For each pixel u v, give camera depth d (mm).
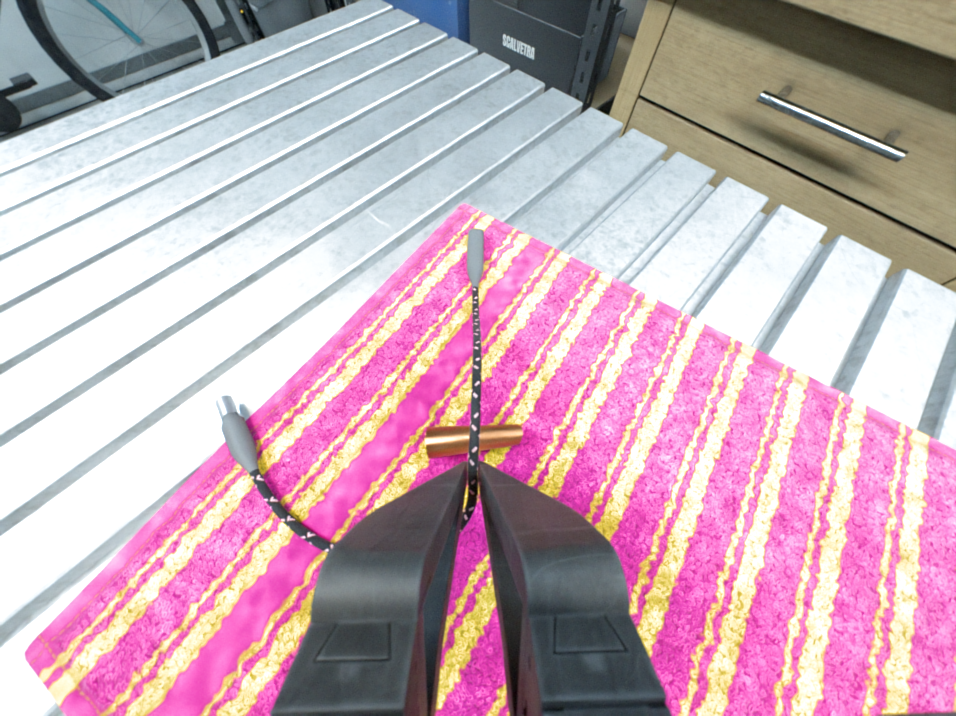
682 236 240
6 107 1239
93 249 225
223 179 256
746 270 228
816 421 180
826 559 152
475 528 155
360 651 54
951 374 201
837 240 242
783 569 150
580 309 207
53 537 154
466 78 322
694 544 154
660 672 134
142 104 294
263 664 133
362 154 275
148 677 131
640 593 145
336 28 358
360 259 226
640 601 144
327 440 170
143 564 146
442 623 87
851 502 163
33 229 231
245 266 221
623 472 167
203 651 134
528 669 60
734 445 173
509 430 156
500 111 301
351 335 196
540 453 170
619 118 578
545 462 168
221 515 155
